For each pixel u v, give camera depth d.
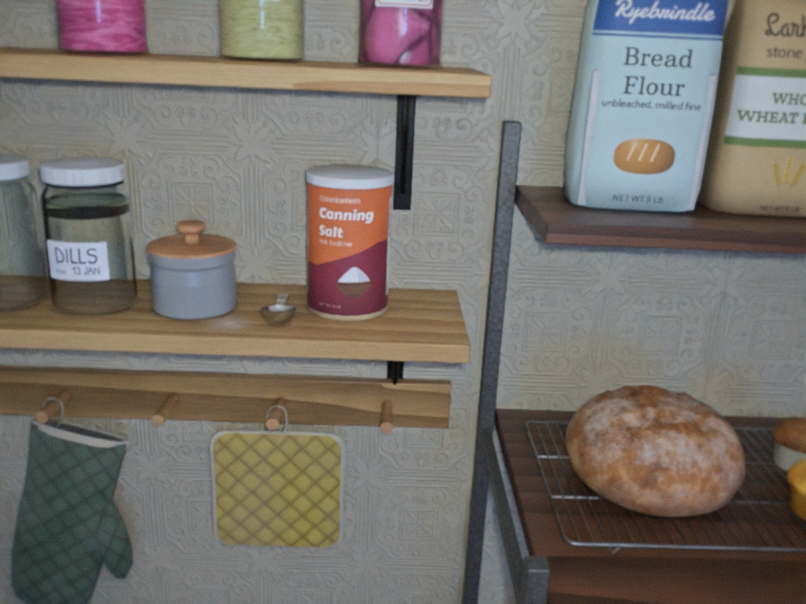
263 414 1.078
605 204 0.844
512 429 1.026
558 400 1.099
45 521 1.073
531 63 0.942
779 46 0.797
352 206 0.863
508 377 1.086
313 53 0.934
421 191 0.994
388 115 0.961
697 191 0.847
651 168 0.828
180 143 0.968
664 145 0.821
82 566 1.099
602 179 0.835
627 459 0.806
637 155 0.826
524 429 1.027
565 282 1.039
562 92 0.954
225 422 1.103
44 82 0.941
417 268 1.029
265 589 1.204
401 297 0.998
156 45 0.928
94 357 1.066
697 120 0.811
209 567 1.188
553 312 1.053
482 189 0.994
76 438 1.032
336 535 1.101
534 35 0.931
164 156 0.973
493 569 1.197
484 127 0.967
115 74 0.748
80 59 0.742
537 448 0.980
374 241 0.889
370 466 1.131
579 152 0.838
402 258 1.024
